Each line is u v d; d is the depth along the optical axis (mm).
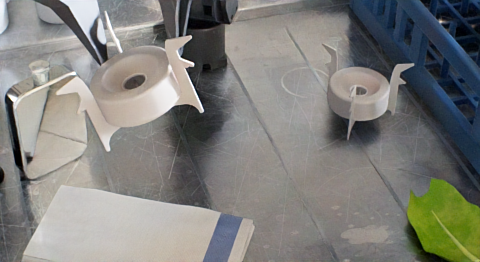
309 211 903
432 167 959
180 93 680
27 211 894
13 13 1137
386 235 881
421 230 876
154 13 1143
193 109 1024
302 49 1121
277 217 896
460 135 973
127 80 689
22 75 1067
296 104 1036
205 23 1054
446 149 982
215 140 984
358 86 1006
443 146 986
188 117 1013
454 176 949
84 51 1107
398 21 1071
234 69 1084
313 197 919
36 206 899
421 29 1015
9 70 1074
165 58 678
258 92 1051
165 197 914
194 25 1049
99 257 835
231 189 926
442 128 1009
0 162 948
